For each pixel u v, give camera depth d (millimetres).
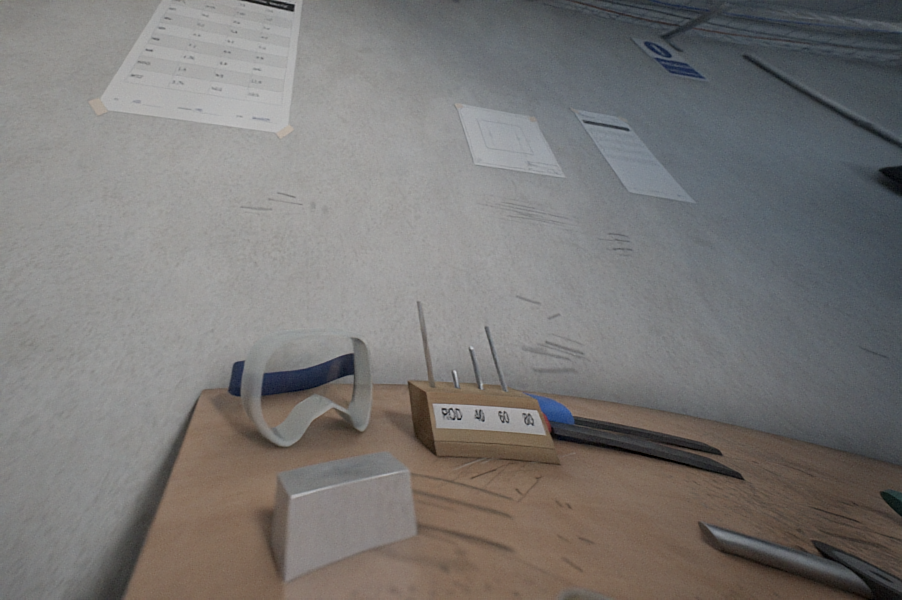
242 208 548
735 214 881
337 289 510
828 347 706
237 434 289
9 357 390
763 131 1184
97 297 432
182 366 413
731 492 332
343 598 161
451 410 292
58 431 369
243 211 545
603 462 319
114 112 596
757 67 1532
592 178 831
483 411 299
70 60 641
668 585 206
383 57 918
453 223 640
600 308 617
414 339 497
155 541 188
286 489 182
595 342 576
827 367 679
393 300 522
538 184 768
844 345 719
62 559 337
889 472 551
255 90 716
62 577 333
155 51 710
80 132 558
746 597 218
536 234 678
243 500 212
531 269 625
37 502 347
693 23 1456
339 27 952
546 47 1220
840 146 1220
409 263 566
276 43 833
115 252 465
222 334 440
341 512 184
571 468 295
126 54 685
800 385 642
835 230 933
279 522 180
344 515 184
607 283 653
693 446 409
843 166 1141
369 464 207
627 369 566
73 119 569
